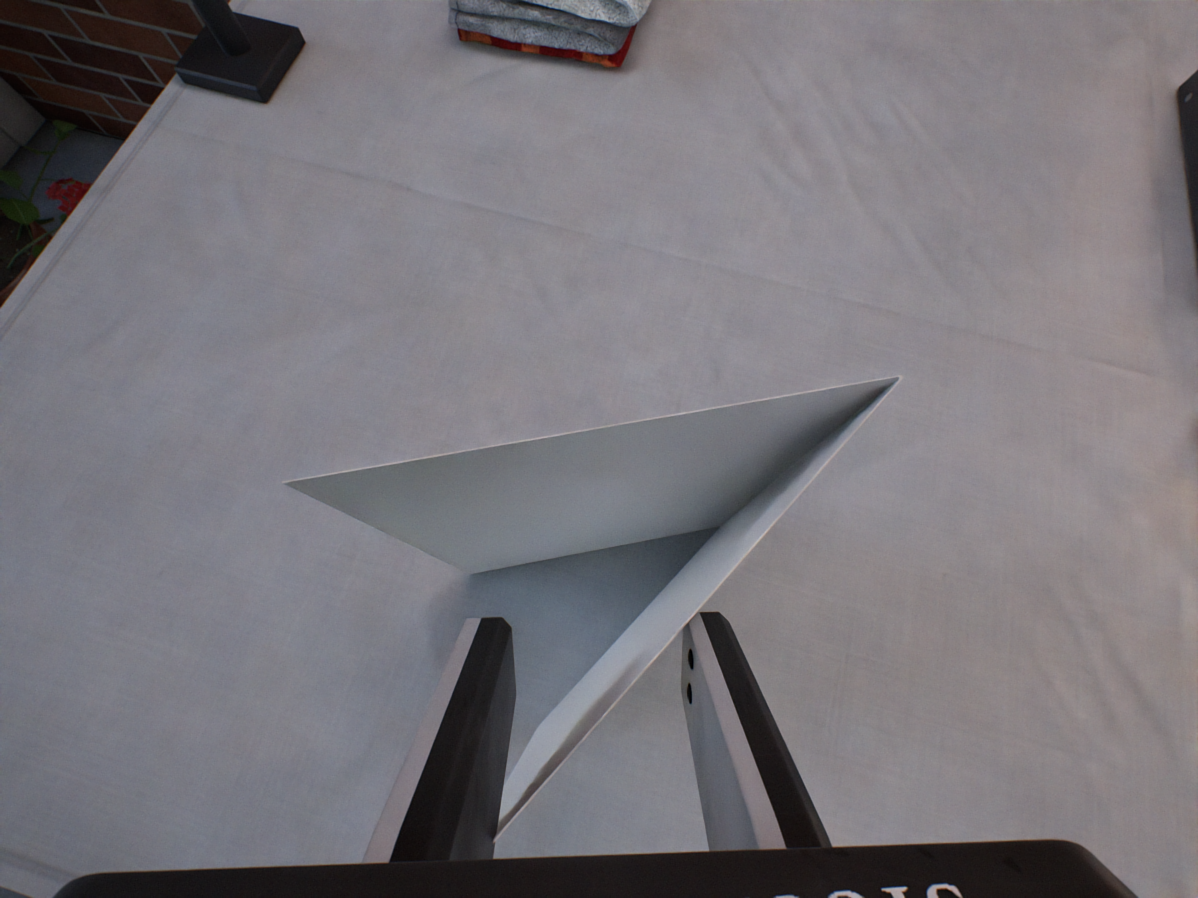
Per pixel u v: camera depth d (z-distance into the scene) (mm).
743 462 166
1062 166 373
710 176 362
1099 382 321
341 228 341
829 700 262
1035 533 291
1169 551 289
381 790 245
